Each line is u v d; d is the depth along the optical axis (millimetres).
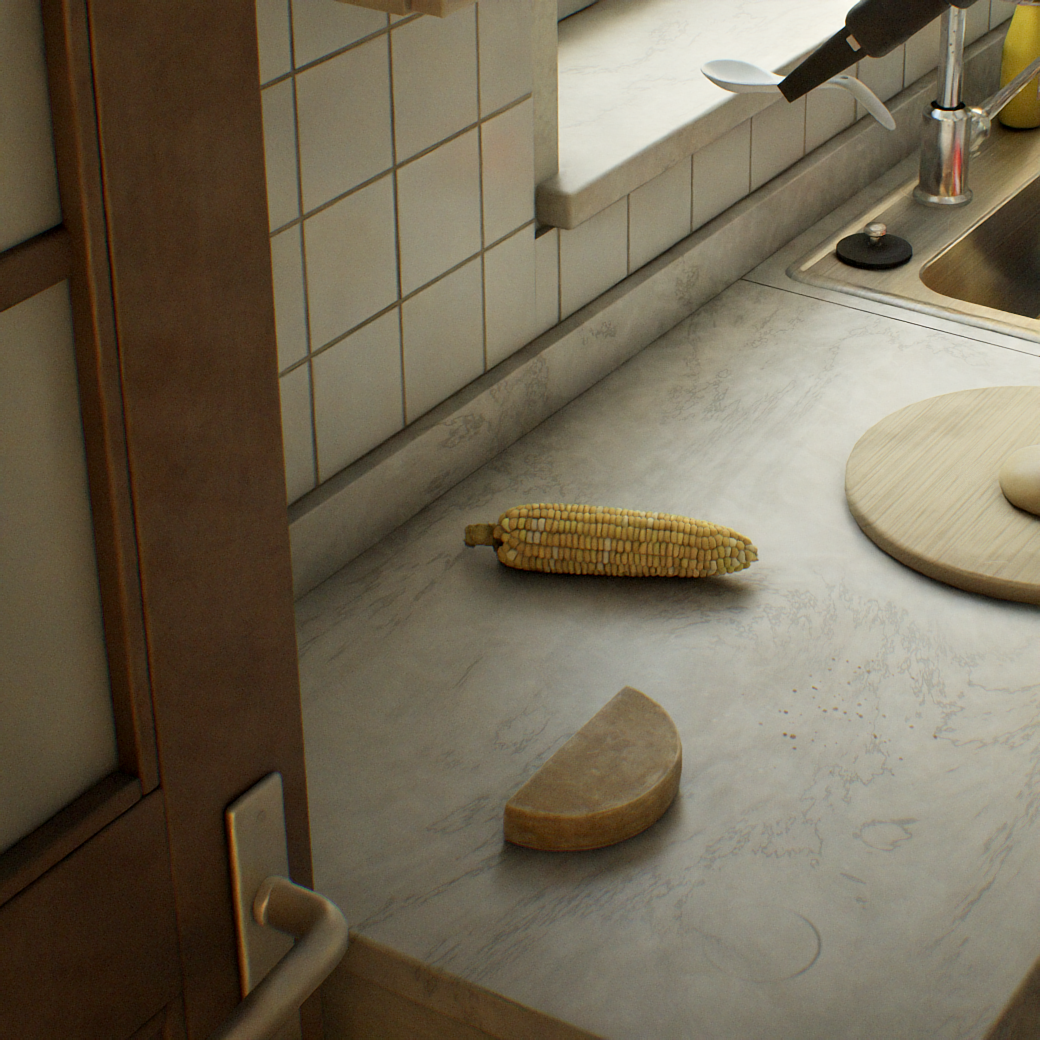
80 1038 1126
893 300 2129
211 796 1174
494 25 1767
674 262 2056
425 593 1701
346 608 1682
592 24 2211
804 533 1785
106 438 1054
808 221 2264
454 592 1704
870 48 1579
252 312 1119
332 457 1711
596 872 1436
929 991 1350
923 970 1366
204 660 1145
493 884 1424
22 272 998
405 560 1739
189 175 1059
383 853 1447
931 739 1562
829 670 1628
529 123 1837
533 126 1858
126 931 1139
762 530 1788
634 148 1951
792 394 1977
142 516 1082
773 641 1658
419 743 1545
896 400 1972
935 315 2110
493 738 1552
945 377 2010
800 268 2183
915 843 1467
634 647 1648
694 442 1903
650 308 2036
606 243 1978
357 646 1641
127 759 1127
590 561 1709
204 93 1055
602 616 1681
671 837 1467
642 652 1643
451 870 1434
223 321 1102
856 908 1412
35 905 1076
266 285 1123
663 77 2095
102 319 1032
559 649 1644
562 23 2212
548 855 1449
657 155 1972
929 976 1361
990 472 1839
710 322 2091
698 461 1876
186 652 1132
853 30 1579
